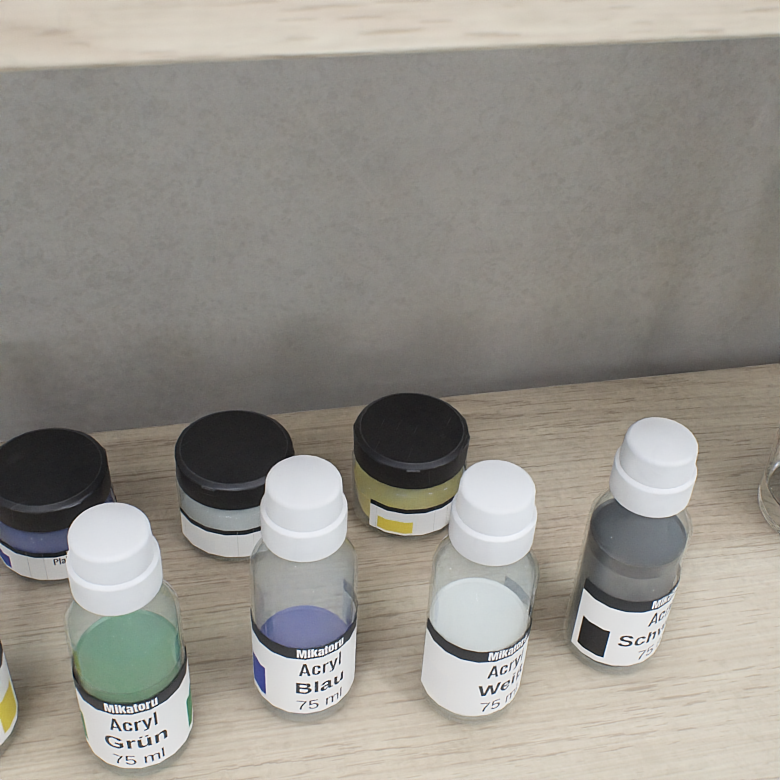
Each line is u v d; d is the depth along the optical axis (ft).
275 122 1.608
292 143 1.634
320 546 1.271
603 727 1.473
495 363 1.979
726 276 1.959
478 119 1.669
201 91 1.556
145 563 1.203
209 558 1.648
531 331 1.949
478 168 1.722
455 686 1.415
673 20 0.664
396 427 1.651
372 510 1.667
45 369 1.796
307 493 1.247
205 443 1.608
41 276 1.689
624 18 0.657
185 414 1.911
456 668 1.393
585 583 1.462
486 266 1.842
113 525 1.195
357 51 0.638
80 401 1.850
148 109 1.557
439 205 1.750
